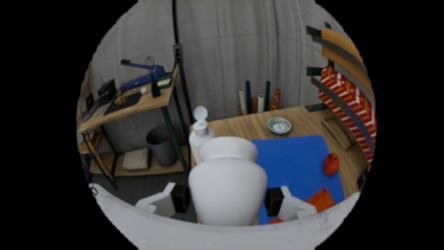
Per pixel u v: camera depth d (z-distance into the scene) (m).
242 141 0.115
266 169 0.457
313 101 1.050
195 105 1.581
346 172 0.375
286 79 1.412
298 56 1.087
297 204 0.077
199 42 1.218
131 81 1.038
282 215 0.087
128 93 0.997
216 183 0.090
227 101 1.625
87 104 0.841
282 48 1.305
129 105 0.814
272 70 1.505
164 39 1.122
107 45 0.883
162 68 1.059
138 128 1.582
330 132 0.547
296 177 0.416
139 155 1.471
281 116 0.668
